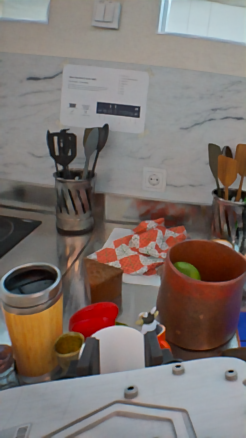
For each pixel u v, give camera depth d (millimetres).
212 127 910
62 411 63
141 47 851
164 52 861
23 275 370
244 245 845
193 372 84
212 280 612
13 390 72
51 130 867
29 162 881
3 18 792
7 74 819
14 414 61
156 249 740
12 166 878
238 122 914
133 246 764
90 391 72
